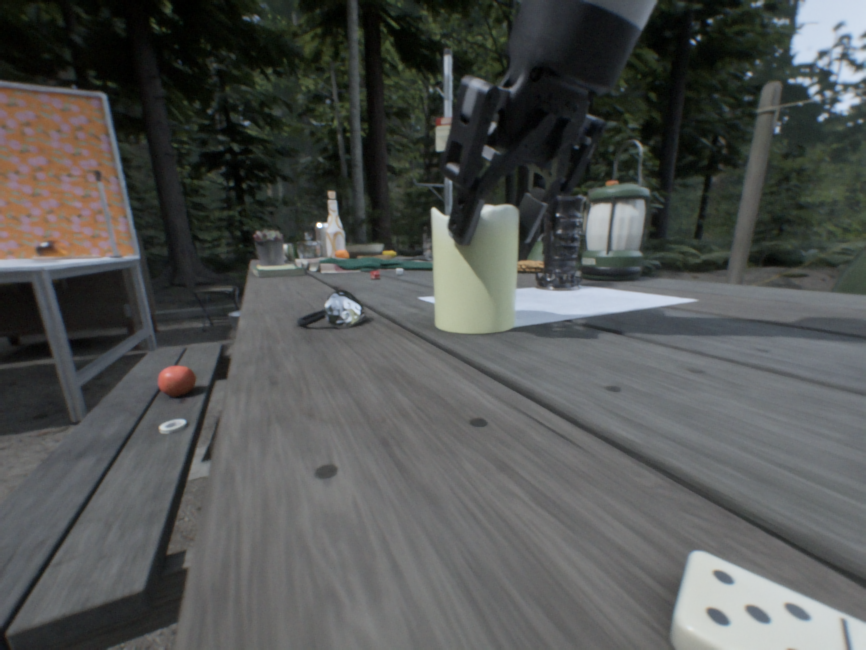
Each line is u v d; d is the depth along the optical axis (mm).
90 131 2473
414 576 88
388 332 326
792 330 310
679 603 73
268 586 86
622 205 653
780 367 224
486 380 211
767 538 98
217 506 113
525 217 323
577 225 548
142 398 963
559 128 255
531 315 386
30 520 538
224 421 168
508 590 84
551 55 210
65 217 2521
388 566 91
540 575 88
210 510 112
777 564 90
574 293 536
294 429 159
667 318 364
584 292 545
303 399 189
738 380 205
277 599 83
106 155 2531
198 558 95
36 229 2477
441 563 92
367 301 500
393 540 99
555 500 113
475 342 290
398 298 522
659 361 238
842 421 158
